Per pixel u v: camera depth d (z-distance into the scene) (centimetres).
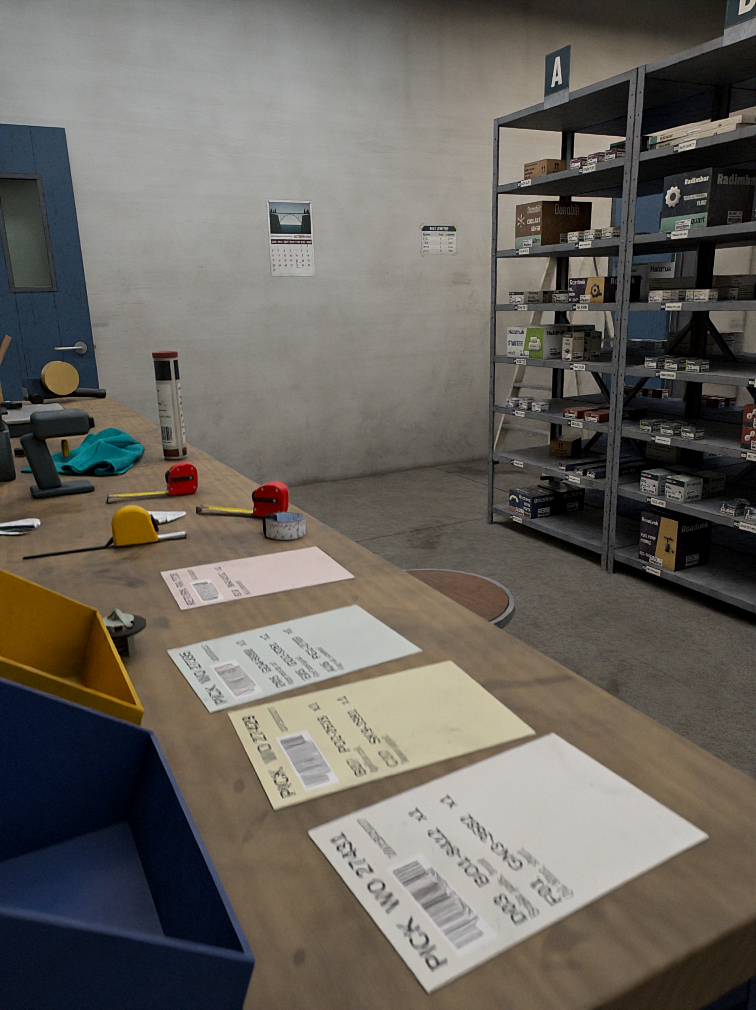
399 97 501.2
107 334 450.9
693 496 312.4
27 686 50.2
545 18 537.5
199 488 144.6
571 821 51.2
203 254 465.9
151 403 471.1
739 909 44.0
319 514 456.4
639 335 711.1
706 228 280.6
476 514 447.4
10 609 68.4
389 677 70.8
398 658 74.6
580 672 259.3
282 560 103.2
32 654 70.1
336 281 509.0
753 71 298.4
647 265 394.8
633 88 300.3
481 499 479.7
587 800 53.2
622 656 269.9
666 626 292.9
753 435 278.8
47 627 70.2
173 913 42.1
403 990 39.4
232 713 65.5
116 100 427.0
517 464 398.8
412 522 435.1
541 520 397.3
